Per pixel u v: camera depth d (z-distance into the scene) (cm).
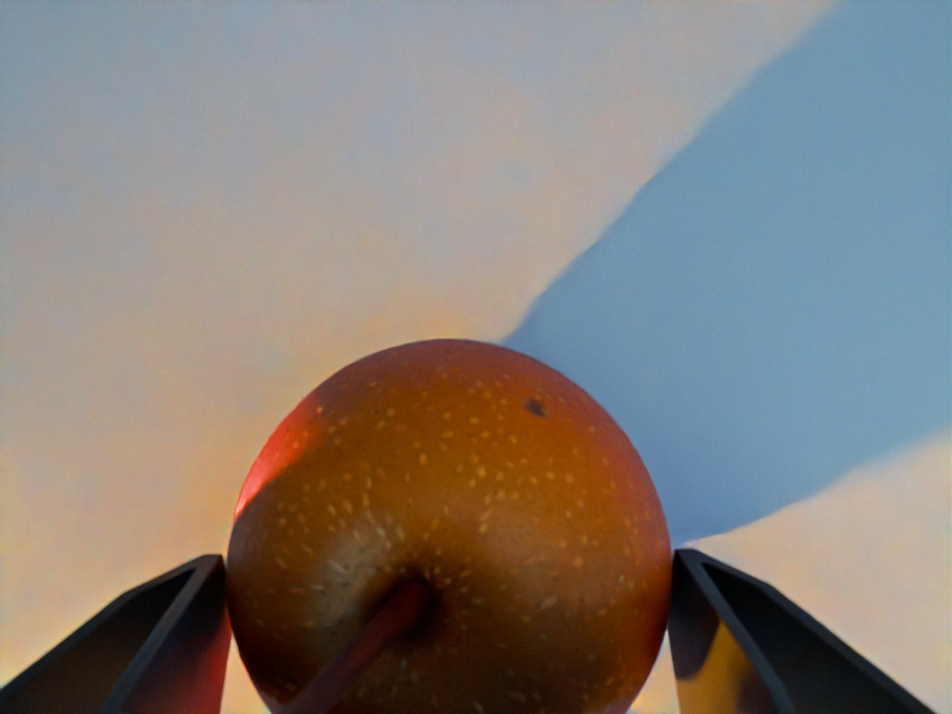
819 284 15.7
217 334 17.6
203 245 17.7
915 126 15.5
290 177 17.4
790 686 11.8
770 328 15.8
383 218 17.1
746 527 15.8
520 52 16.7
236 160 17.6
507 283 16.6
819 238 15.7
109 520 17.9
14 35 18.5
